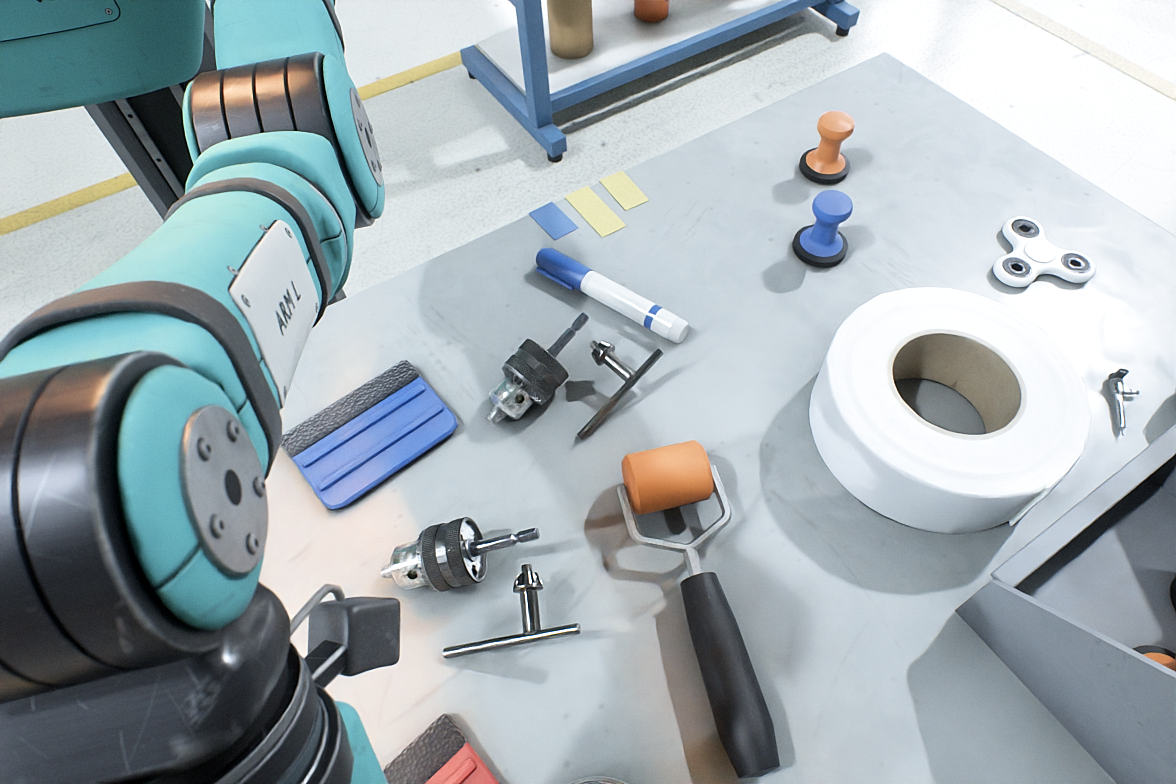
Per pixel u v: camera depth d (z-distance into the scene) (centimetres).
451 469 47.6
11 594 12.7
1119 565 43.0
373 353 53.0
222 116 36.4
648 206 61.3
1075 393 43.8
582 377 51.6
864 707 39.2
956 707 39.1
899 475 41.5
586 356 52.6
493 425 49.4
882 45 231.5
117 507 13.3
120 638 13.5
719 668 37.8
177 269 20.7
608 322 54.3
